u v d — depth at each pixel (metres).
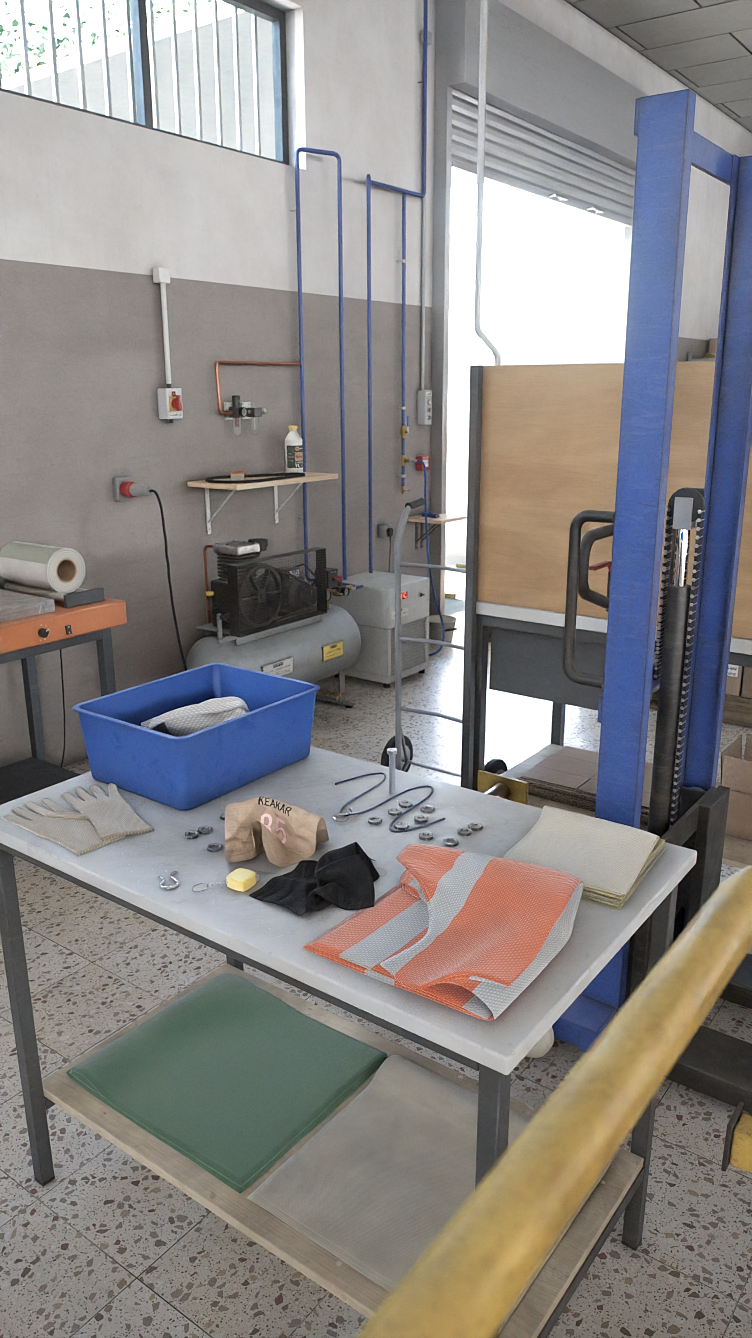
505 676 3.148
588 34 6.708
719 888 0.480
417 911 1.380
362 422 5.395
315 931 1.349
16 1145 2.048
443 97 5.394
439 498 6.032
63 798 1.794
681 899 2.637
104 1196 1.917
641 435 1.864
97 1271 1.750
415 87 5.275
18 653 3.098
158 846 1.603
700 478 2.562
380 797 1.792
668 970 0.405
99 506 4.062
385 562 5.798
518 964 1.195
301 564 4.662
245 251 4.479
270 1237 1.563
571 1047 2.351
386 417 5.566
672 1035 0.372
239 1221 1.595
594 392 2.682
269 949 1.305
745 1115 1.261
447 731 4.543
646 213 1.761
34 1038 1.860
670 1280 1.725
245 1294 1.705
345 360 5.188
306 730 1.961
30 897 3.066
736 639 2.597
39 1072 1.883
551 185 6.495
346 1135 1.773
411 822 1.688
